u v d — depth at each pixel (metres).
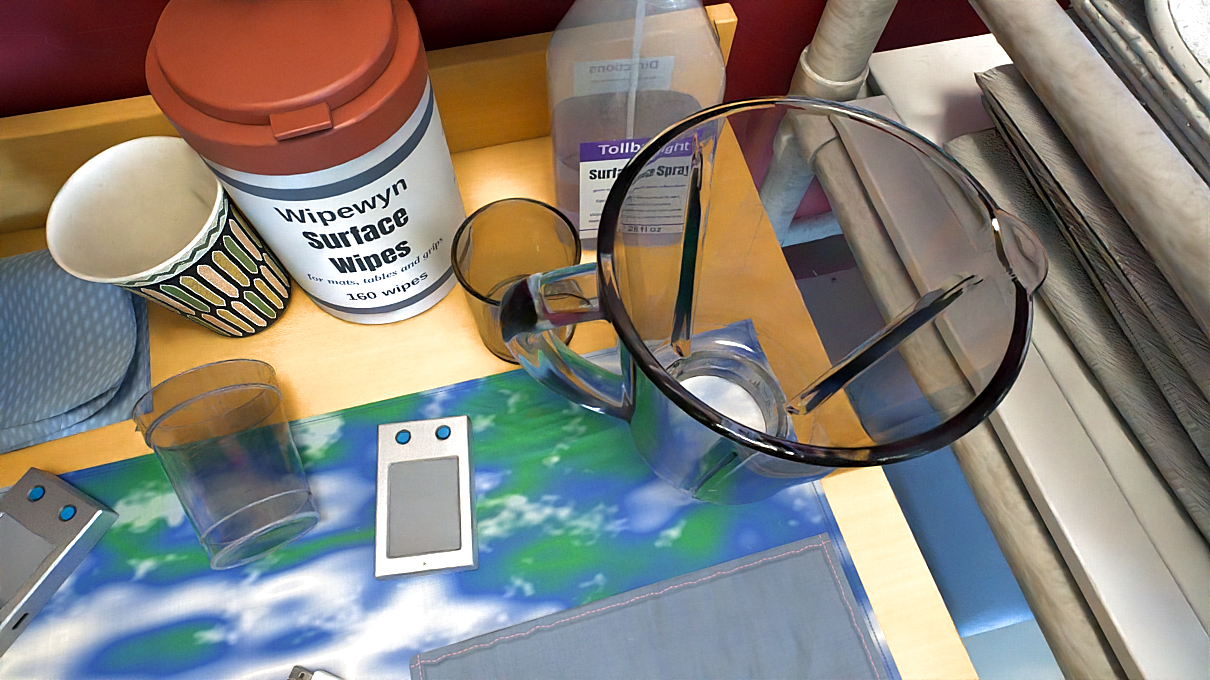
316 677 0.332
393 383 0.414
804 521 0.381
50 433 0.390
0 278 0.413
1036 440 0.358
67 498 0.361
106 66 0.397
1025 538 0.359
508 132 0.493
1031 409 0.366
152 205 0.380
